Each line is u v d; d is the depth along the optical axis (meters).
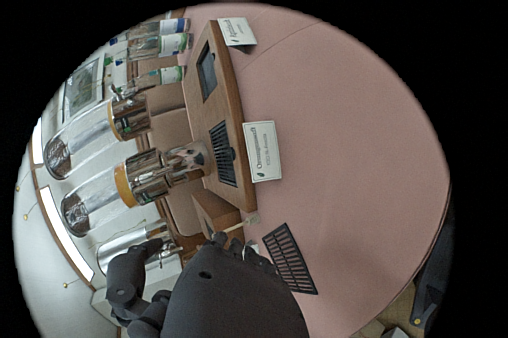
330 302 0.169
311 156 0.130
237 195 0.300
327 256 0.159
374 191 0.079
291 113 0.122
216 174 0.377
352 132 0.075
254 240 0.373
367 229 0.096
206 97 0.254
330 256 0.154
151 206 1.132
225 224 0.384
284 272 0.275
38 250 0.339
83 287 0.883
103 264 0.399
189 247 1.469
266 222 0.282
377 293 0.089
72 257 0.594
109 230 0.999
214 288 0.050
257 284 0.071
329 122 0.090
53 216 0.435
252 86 0.144
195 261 0.068
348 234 0.121
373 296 0.094
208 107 0.248
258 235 0.340
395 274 0.068
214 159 0.346
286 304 0.064
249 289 0.062
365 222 0.097
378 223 0.083
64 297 0.521
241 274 0.073
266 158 0.178
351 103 0.059
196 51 0.154
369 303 0.099
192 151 0.352
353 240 0.116
